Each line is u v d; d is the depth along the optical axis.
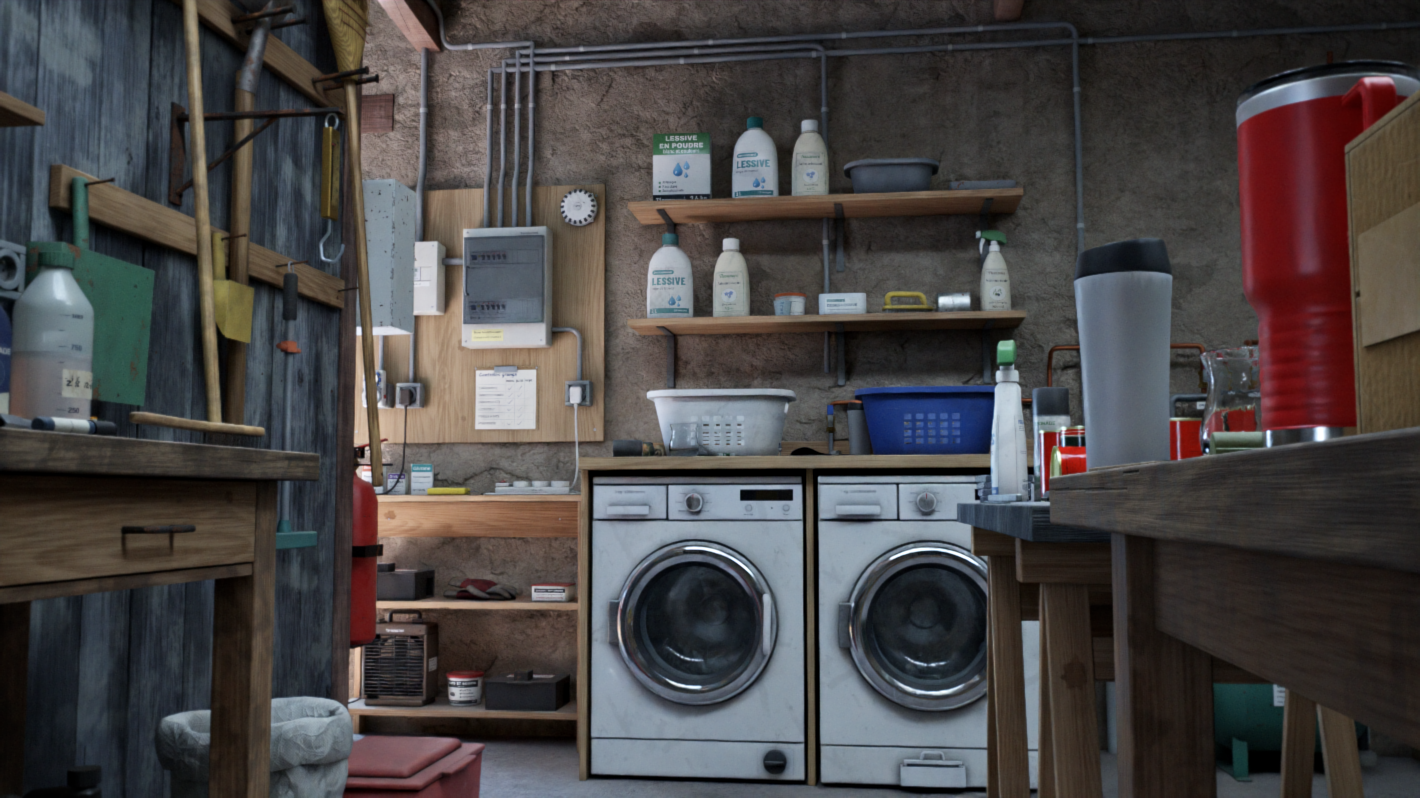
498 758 3.756
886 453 3.579
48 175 1.976
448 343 4.238
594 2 4.299
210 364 2.088
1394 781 3.432
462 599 4.037
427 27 4.231
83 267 1.908
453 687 3.993
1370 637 0.512
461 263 4.216
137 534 1.427
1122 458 0.949
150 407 2.242
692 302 4.012
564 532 4.136
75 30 2.047
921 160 3.857
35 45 1.949
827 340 4.060
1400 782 3.420
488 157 4.268
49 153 1.979
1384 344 0.484
